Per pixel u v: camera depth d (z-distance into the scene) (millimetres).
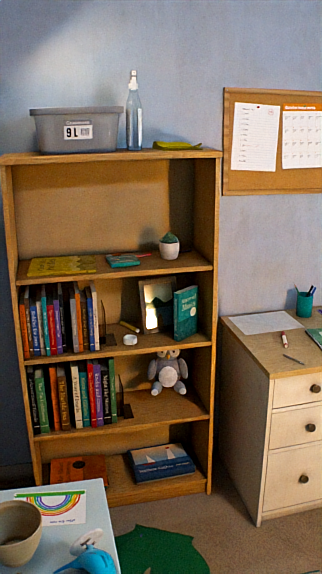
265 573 1873
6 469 2367
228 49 2025
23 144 1955
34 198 2008
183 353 2385
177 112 2060
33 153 1864
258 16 2008
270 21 2026
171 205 2152
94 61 1920
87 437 2404
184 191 2147
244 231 2294
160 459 2356
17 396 2279
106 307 2224
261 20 2017
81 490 1449
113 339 2088
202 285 2140
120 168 2053
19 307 1859
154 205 2135
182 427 2514
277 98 2127
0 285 2106
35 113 1667
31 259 2075
